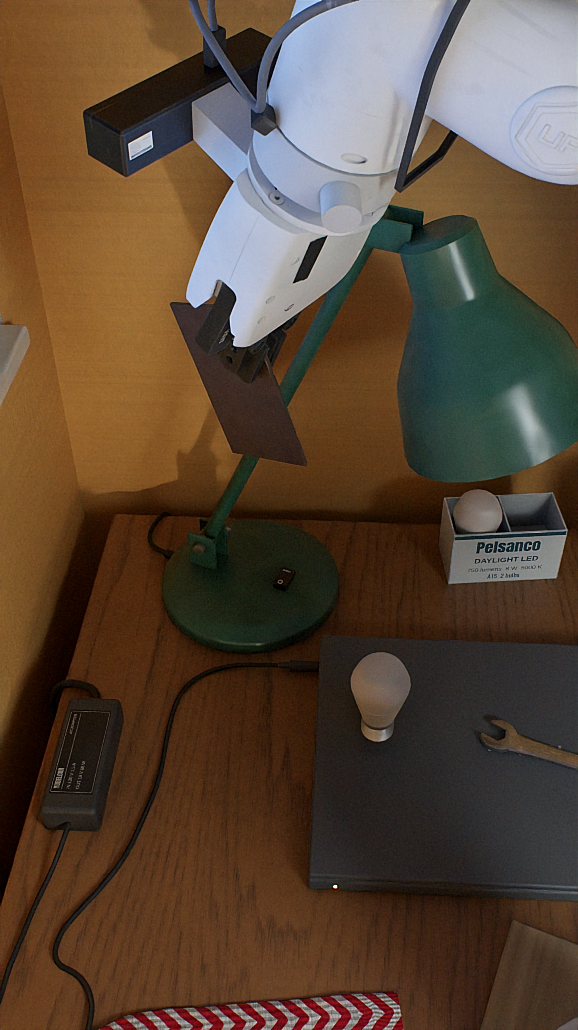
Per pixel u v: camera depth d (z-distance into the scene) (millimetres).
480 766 811
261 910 746
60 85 828
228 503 920
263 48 557
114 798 817
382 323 956
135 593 988
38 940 730
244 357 627
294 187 476
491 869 745
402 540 1042
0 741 879
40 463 968
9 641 894
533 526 1023
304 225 494
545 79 391
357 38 403
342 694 866
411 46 398
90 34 801
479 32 387
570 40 382
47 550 1000
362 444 1050
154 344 985
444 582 996
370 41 402
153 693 897
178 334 976
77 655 930
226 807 810
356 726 841
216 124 525
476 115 413
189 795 819
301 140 455
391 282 927
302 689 899
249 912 745
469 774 806
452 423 685
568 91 389
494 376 668
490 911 744
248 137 529
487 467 687
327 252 532
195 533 960
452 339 674
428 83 402
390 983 705
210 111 527
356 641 911
